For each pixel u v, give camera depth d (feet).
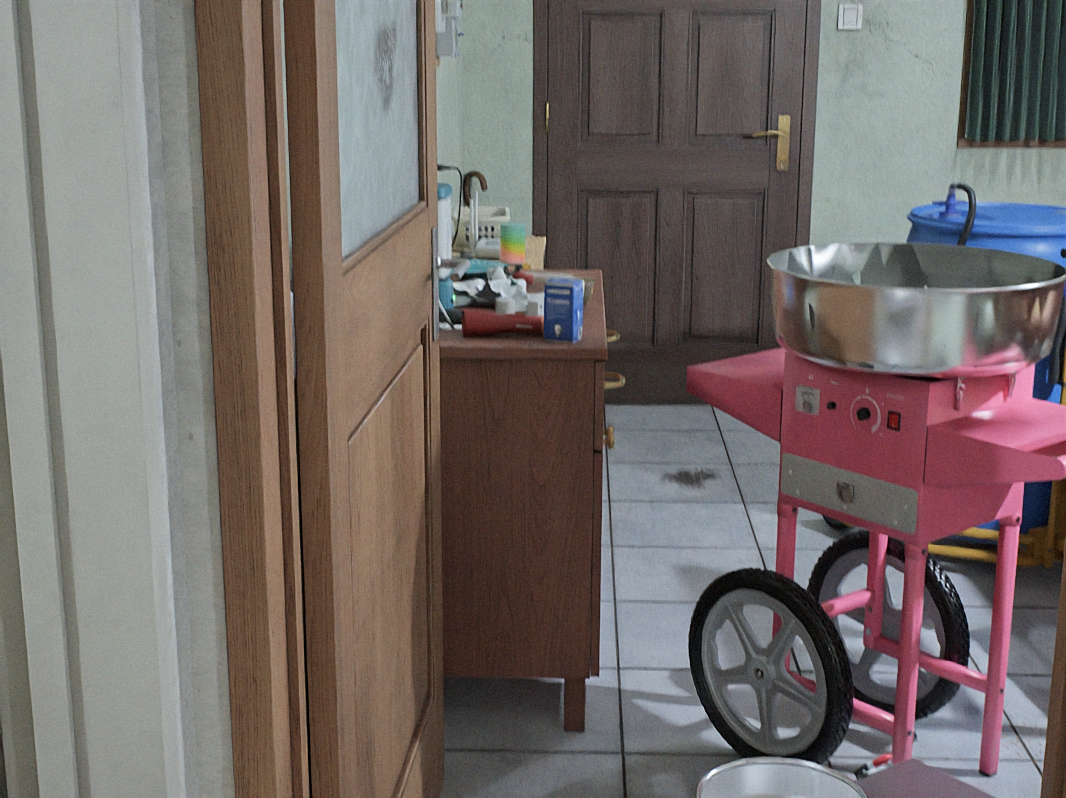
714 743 9.941
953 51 17.369
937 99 17.510
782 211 17.868
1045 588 12.645
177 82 4.967
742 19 17.377
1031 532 12.661
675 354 18.346
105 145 4.536
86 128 4.525
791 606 9.133
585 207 17.980
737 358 9.952
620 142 17.775
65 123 4.523
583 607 9.837
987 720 9.445
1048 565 12.604
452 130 16.346
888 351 8.197
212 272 5.096
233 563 5.357
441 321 10.069
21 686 4.994
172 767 5.144
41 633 4.900
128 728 5.019
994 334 8.141
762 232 17.984
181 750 5.361
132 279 4.637
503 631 9.898
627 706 10.470
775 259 9.178
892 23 17.314
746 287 18.130
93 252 4.619
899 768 7.621
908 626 8.653
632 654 11.317
